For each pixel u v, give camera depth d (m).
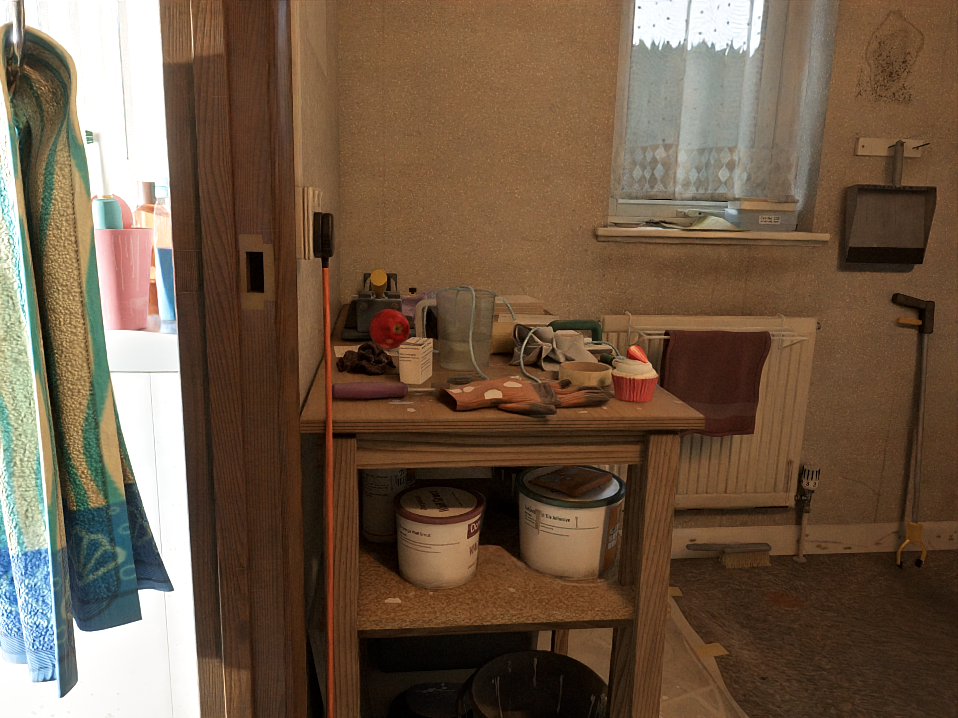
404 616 1.057
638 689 1.103
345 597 1.022
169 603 1.020
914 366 2.315
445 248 2.062
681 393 2.003
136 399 0.956
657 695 1.109
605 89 2.022
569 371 1.177
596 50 1.998
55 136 0.674
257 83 0.753
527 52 1.978
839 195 2.167
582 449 1.046
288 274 0.827
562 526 1.149
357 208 2.010
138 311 0.949
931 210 2.133
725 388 2.002
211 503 0.841
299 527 0.903
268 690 0.899
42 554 0.704
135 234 0.919
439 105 1.979
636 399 1.083
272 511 0.851
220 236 0.769
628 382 1.077
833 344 2.265
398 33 1.929
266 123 0.762
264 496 0.846
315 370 1.300
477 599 1.107
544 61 1.988
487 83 1.982
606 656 1.813
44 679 0.714
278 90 0.769
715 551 2.352
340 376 1.195
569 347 1.347
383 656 1.716
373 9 1.910
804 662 1.818
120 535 0.737
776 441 2.247
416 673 1.731
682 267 2.156
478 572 1.189
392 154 1.992
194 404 0.815
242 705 0.886
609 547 1.184
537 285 2.115
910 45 2.098
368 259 2.043
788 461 2.266
